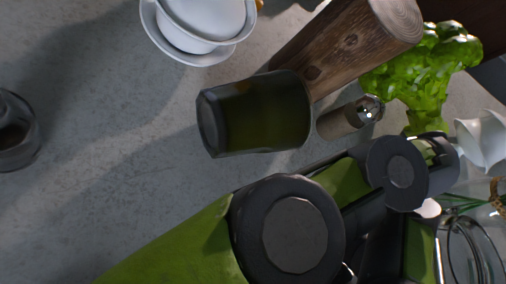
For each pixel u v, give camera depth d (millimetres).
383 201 66
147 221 258
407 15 276
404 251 69
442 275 72
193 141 300
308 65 317
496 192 392
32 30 255
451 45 351
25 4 259
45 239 221
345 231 61
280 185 56
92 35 278
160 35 296
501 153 482
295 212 55
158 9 271
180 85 309
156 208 265
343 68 300
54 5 269
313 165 72
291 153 358
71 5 276
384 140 70
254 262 51
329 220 57
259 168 330
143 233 254
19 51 246
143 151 273
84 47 272
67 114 250
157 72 301
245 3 304
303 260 53
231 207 57
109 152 258
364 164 67
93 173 248
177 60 316
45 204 226
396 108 494
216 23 264
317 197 58
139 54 296
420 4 2185
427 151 77
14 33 248
